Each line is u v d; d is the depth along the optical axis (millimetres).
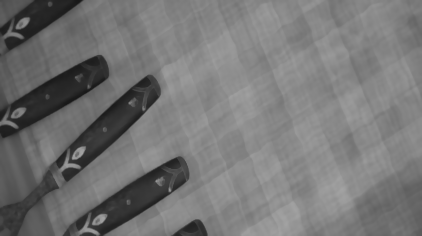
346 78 695
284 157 687
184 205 683
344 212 682
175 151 688
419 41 698
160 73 695
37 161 687
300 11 701
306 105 692
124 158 687
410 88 693
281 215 682
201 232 670
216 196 684
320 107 691
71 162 677
